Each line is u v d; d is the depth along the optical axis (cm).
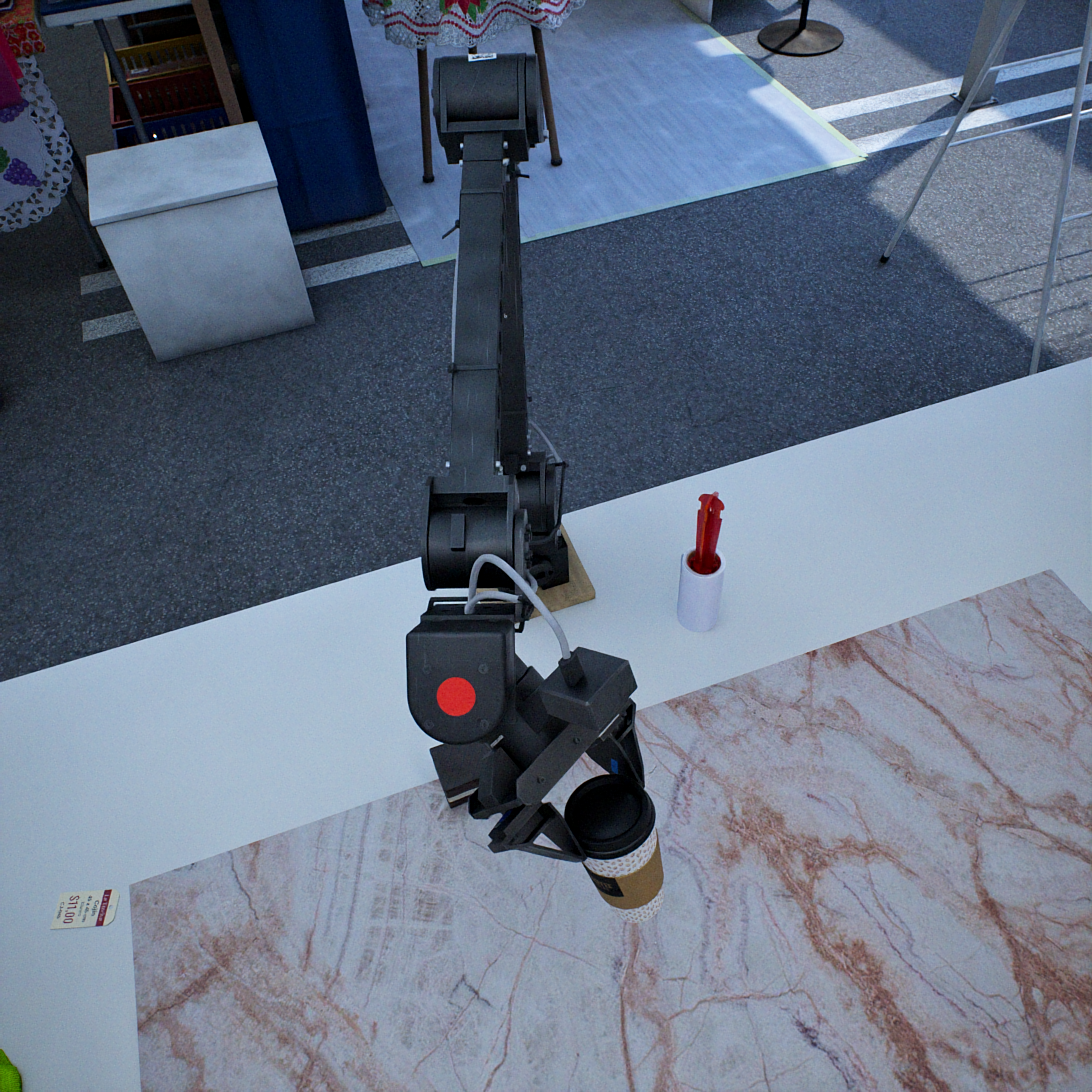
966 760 95.9
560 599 110.1
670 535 117.8
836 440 127.2
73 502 227.9
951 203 293.5
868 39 373.8
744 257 280.3
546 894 89.2
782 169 311.6
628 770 66.0
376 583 115.2
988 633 105.6
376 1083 79.6
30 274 294.6
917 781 94.7
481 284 70.0
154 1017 83.9
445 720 56.4
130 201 232.4
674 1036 80.8
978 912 86.1
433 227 299.6
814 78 354.1
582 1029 81.5
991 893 87.2
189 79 330.5
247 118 357.1
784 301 265.3
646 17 398.6
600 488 221.8
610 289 273.3
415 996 84.0
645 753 98.2
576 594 110.4
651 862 64.6
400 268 286.0
